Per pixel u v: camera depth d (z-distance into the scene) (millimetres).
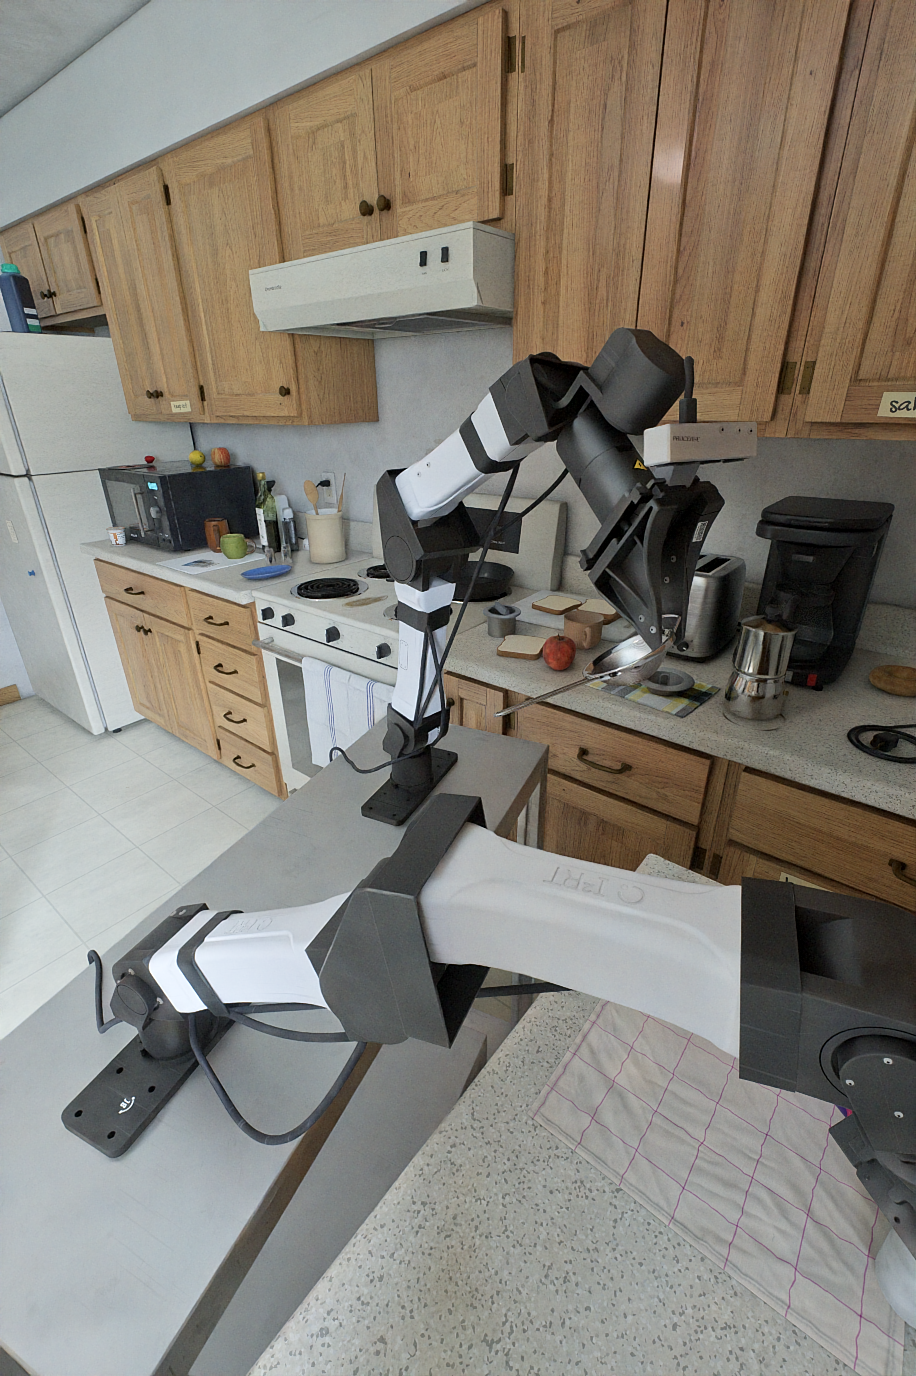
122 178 2057
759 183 1004
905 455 1257
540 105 1164
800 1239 427
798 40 918
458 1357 377
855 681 1242
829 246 988
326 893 753
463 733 1105
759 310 1059
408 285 1338
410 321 1590
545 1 1101
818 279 1011
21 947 1800
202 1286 421
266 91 1540
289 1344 382
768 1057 260
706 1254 420
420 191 1385
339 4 1341
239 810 2384
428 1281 410
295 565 2164
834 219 973
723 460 454
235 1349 855
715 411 1157
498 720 1401
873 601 1381
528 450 614
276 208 1675
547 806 1409
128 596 2470
